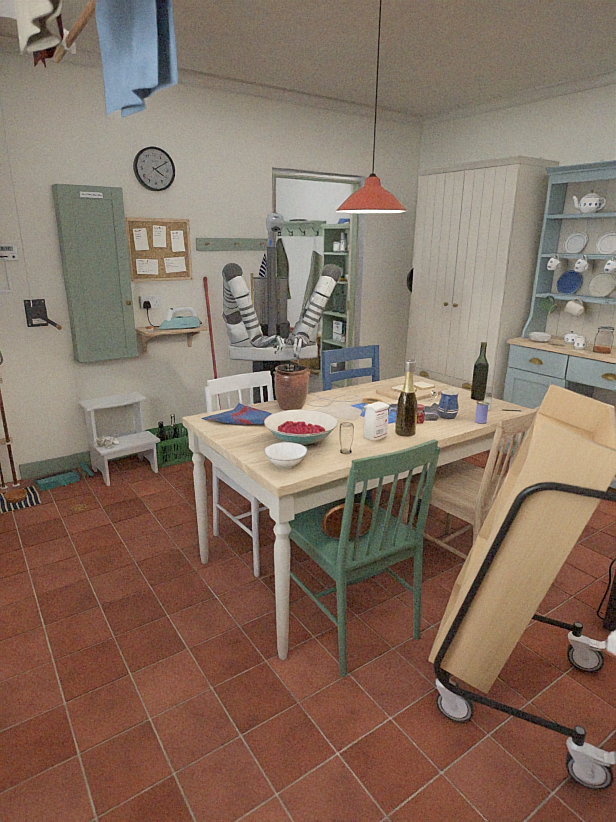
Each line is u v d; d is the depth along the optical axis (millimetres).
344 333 5810
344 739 1686
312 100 3927
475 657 1626
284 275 6789
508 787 1543
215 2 2381
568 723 1750
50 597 2337
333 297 5832
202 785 1540
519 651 2056
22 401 3352
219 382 2622
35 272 3204
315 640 2102
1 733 1695
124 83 1467
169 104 3389
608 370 3225
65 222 3093
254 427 2263
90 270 3246
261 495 1914
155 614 2238
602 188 3442
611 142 3368
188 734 1698
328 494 1915
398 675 1937
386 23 2592
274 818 1454
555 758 1631
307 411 2225
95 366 3554
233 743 1669
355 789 1533
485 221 3714
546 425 1343
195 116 3500
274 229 2936
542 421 1678
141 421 3624
